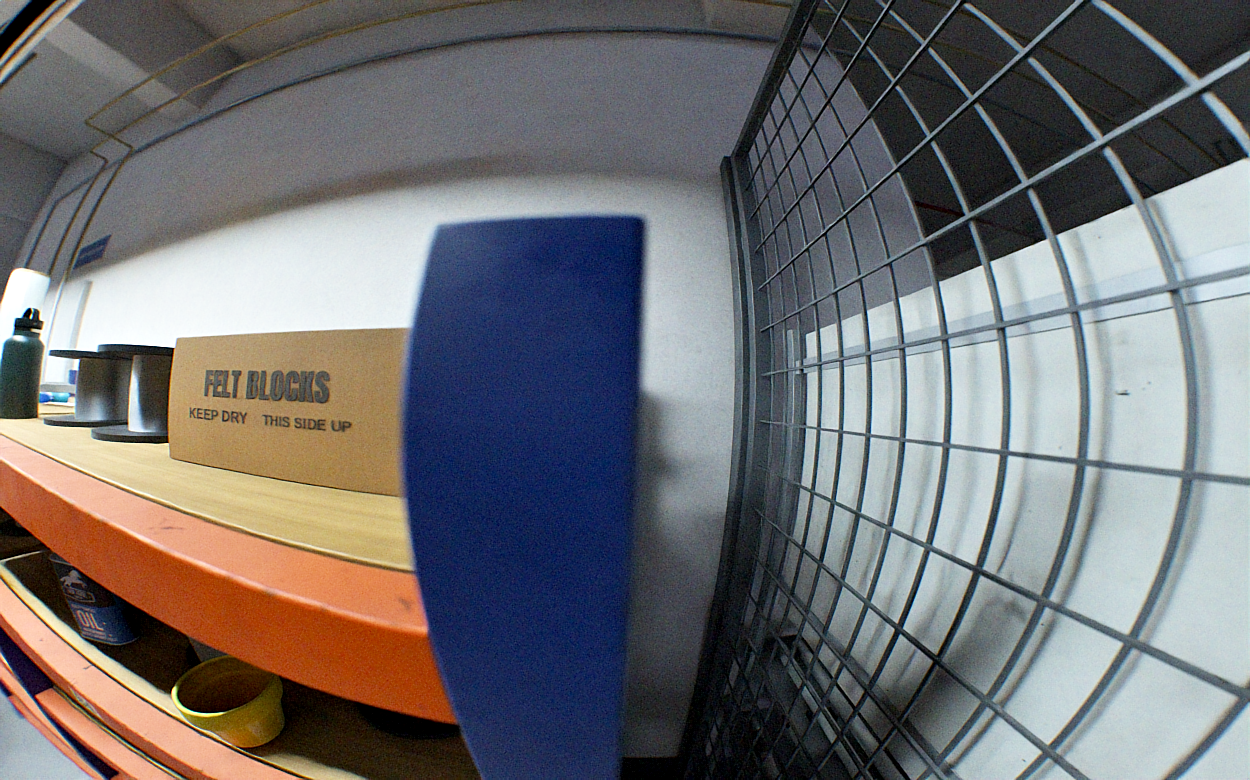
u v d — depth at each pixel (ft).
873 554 1.020
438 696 0.258
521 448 0.266
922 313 0.912
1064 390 0.469
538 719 0.244
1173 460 0.246
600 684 0.248
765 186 1.743
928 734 0.438
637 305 0.274
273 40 2.673
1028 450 0.544
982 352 0.694
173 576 0.266
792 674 1.549
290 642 0.262
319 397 0.743
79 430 0.761
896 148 6.498
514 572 0.258
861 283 1.030
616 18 2.765
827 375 1.533
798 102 2.604
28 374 0.714
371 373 0.756
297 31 2.664
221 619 0.262
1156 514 0.252
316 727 0.552
